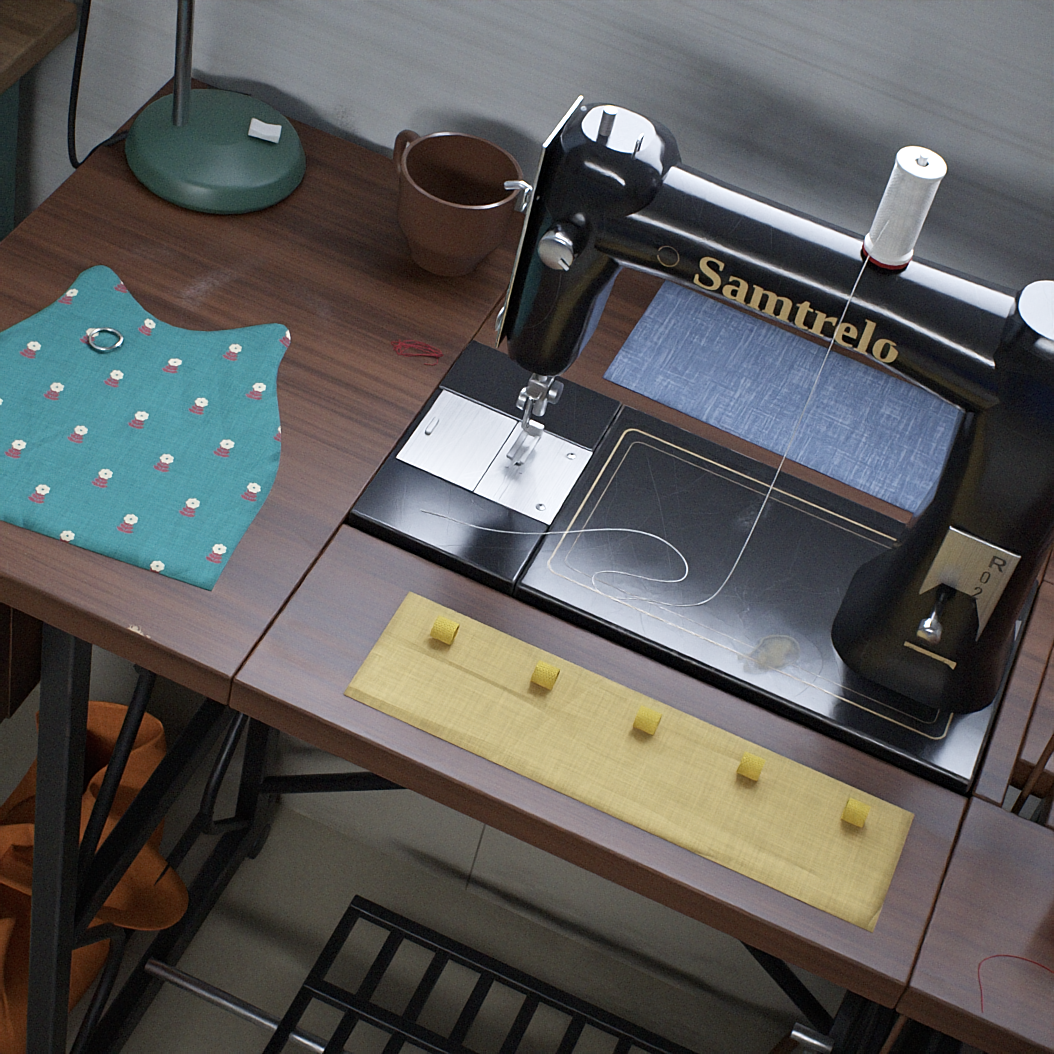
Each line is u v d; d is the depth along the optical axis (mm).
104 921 1617
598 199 1092
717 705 1177
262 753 1836
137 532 1185
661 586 1220
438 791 1119
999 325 1063
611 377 1346
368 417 1282
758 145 1369
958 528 1130
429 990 1794
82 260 1332
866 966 1076
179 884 1697
